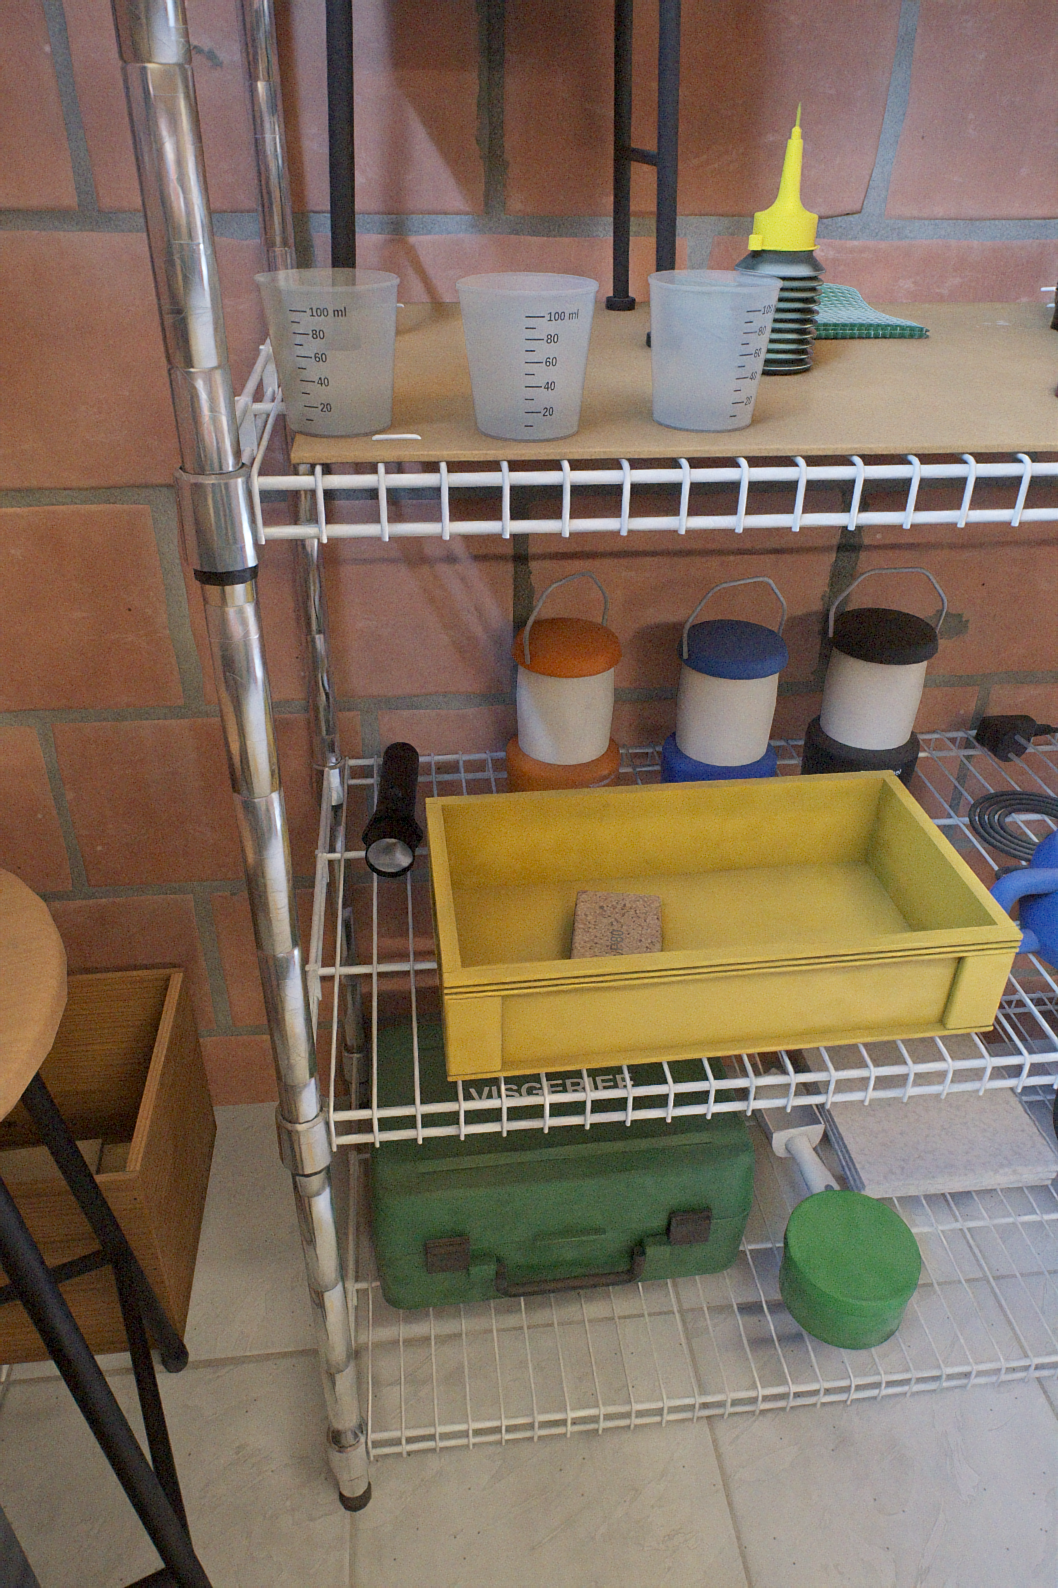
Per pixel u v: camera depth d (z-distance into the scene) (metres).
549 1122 0.693
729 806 0.829
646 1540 0.891
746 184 0.824
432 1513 0.905
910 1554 0.886
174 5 0.371
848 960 0.671
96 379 0.839
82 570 0.917
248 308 0.826
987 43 0.794
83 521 0.896
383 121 0.774
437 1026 1.034
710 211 0.831
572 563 0.966
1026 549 1.013
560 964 0.647
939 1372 0.917
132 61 0.375
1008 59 0.801
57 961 0.557
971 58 0.798
